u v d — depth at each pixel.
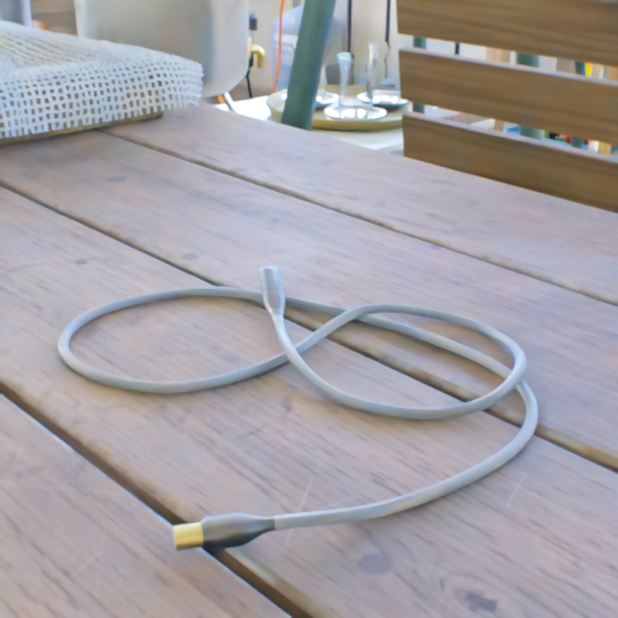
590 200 0.987
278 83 4.100
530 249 0.521
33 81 0.706
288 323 0.427
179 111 0.819
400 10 1.067
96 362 0.389
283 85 4.079
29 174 0.636
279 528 0.283
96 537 0.285
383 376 0.383
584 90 0.938
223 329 0.420
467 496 0.308
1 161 0.664
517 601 0.263
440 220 0.563
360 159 0.686
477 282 0.476
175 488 0.309
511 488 0.313
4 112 0.682
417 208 0.583
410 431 0.344
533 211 0.582
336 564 0.276
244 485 0.312
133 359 0.392
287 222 0.555
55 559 0.276
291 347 0.386
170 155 0.699
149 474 0.316
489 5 0.978
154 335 0.413
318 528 0.291
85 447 0.337
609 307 0.450
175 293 0.448
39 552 0.279
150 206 0.578
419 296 0.458
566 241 0.533
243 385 0.374
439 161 1.119
